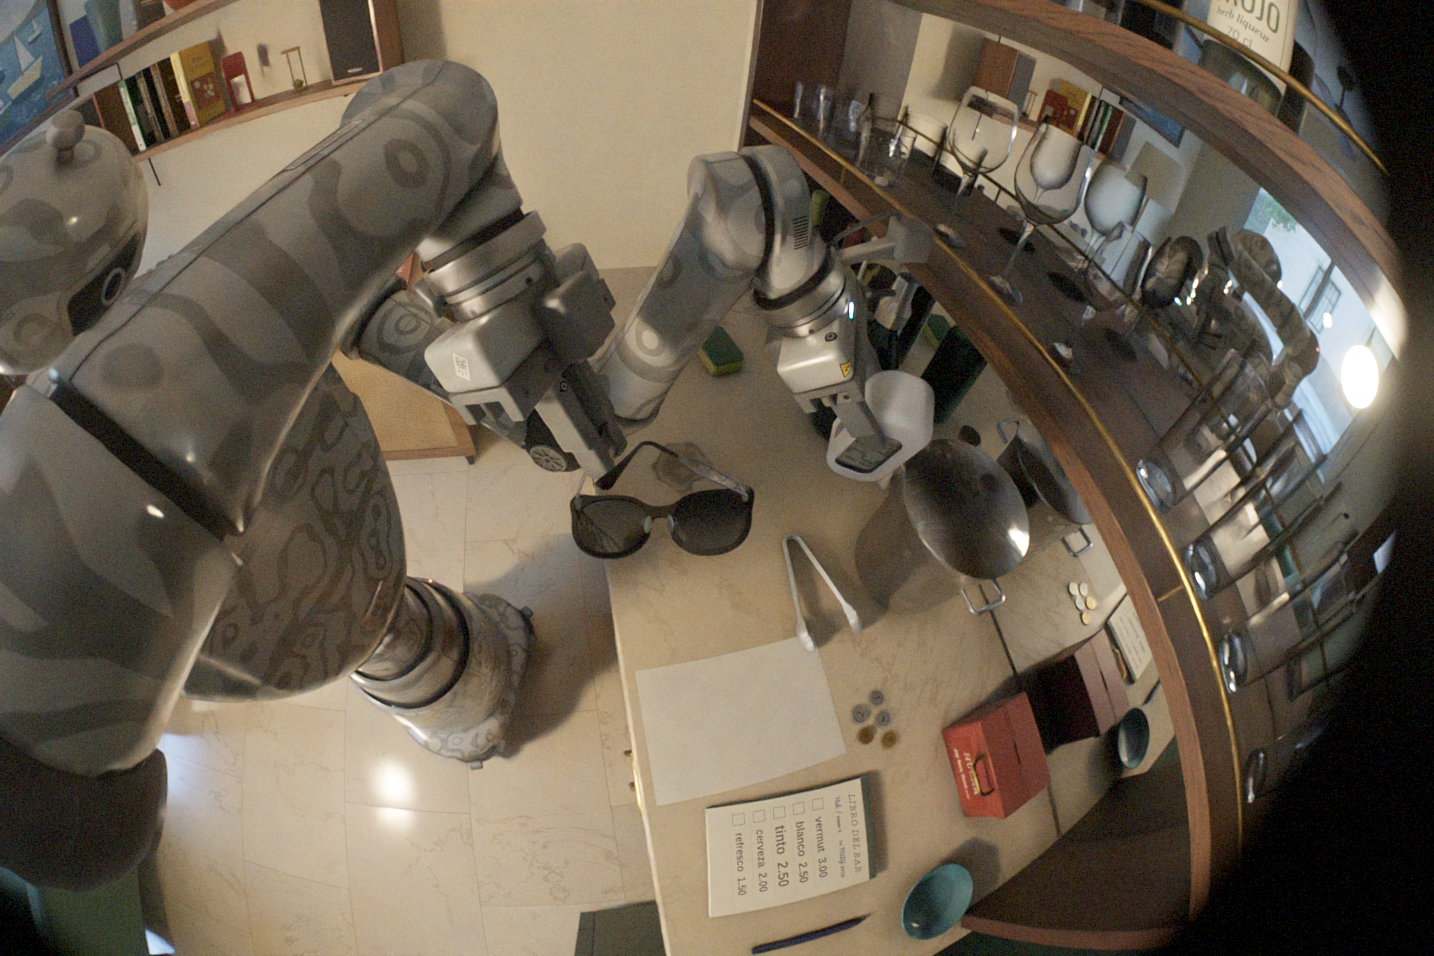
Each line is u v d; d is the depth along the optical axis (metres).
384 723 1.067
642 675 0.485
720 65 1.201
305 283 0.112
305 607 0.366
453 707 0.768
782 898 0.271
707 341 0.852
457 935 0.611
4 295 0.096
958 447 0.489
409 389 1.348
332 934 0.519
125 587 0.053
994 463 0.470
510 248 0.210
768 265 0.273
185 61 0.760
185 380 0.075
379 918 0.606
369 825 0.827
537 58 1.136
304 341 0.111
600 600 1.397
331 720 1.044
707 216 0.261
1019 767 0.273
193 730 0.888
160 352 0.072
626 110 1.282
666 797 0.380
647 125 1.323
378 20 0.835
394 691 0.660
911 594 0.465
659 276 0.311
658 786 0.389
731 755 0.411
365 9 0.794
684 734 0.433
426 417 1.449
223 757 0.858
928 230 0.242
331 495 0.413
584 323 0.227
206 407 0.079
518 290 0.219
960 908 0.191
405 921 0.617
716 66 1.202
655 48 1.151
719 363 0.812
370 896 0.656
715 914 0.266
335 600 0.405
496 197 0.214
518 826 0.888
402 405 1.394
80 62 0.610
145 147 0.858
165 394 0.070
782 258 0.260
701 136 1.366
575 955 0.444
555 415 0.264
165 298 0.079
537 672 1.226
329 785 0.892
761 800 0.366
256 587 0.309
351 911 0.601
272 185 0.118
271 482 0.327
